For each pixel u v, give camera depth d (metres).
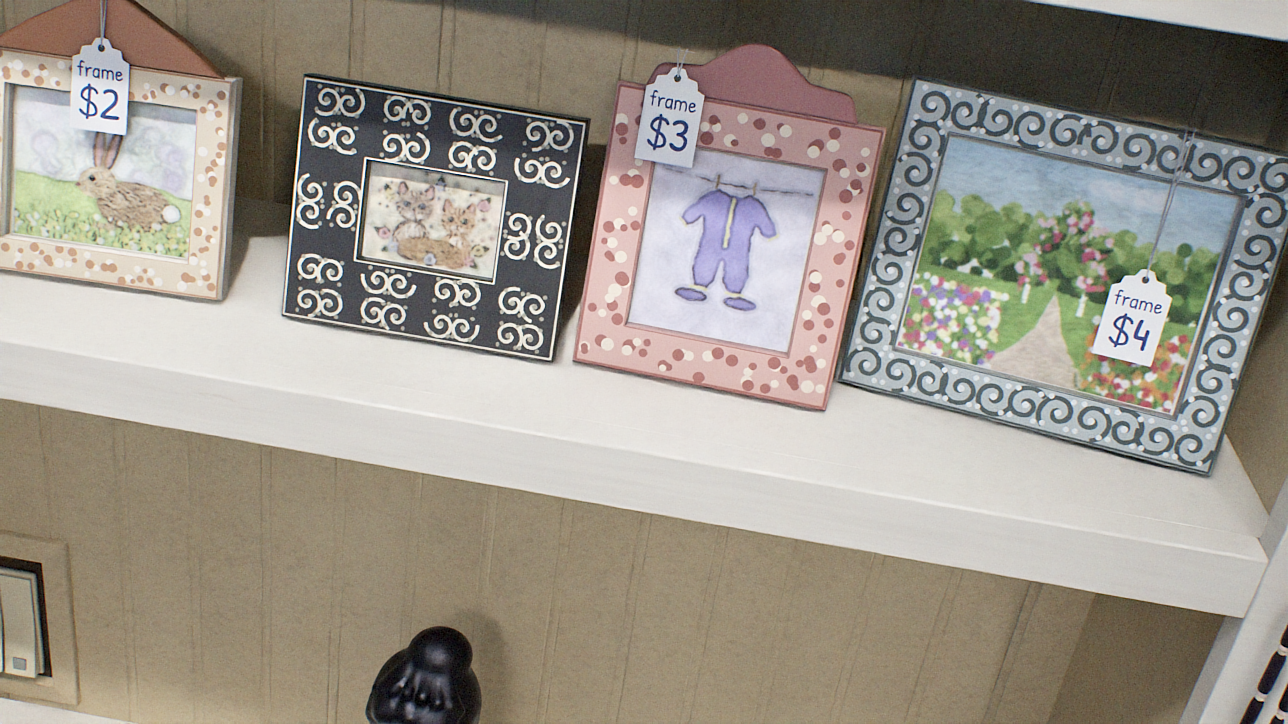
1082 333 0.674
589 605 0.928
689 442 0.638
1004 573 0.633
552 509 0.895
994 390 0.682
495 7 0.744
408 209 0.678
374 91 0.655
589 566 0.913
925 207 0.672
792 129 0.642
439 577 0.933
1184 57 0.711
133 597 0.976
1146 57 0.714
